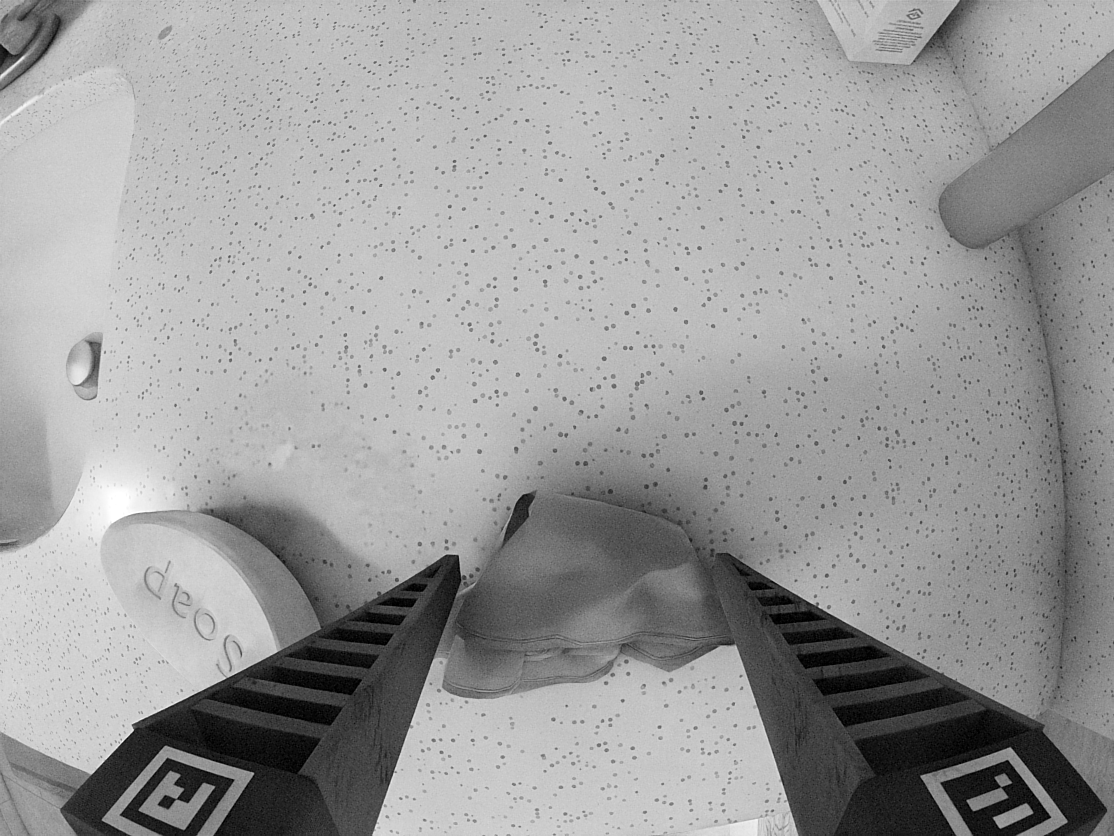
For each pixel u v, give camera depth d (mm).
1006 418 160
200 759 59
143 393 177
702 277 171
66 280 364
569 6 185
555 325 171
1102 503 136
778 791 151
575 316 171
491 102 181
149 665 166
